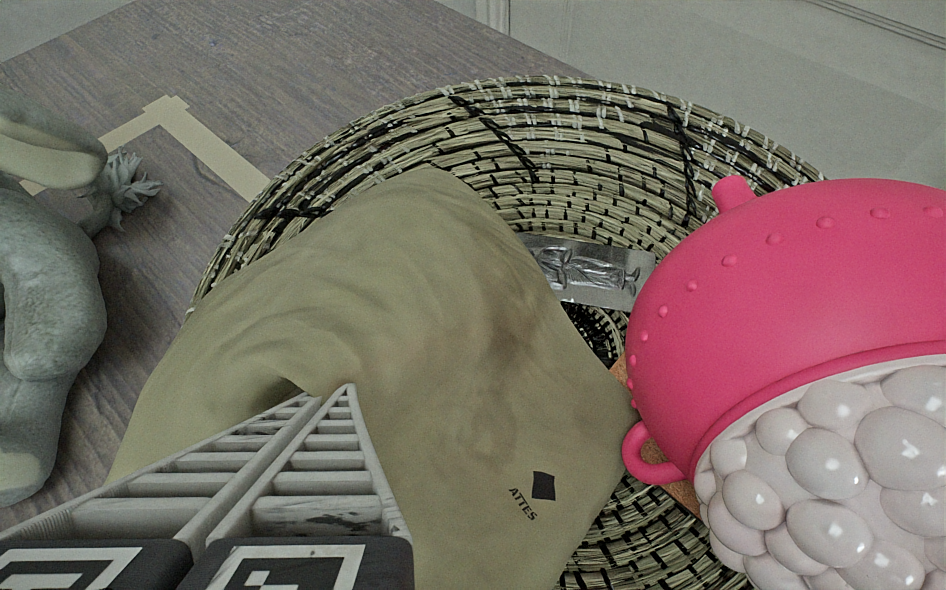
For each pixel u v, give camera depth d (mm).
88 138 240
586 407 238
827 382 132
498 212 348
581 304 309
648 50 665
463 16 495
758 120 621
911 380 122
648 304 193
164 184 389
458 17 494
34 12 613
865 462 121
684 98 674
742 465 146
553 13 734
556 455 221
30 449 253
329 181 319
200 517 72
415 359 162
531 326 240
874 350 132
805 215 158
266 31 496
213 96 445
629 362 201
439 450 196
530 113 349
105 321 282
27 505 266
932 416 117
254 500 77
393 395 157
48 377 255
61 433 286
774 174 301
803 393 136
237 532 71
